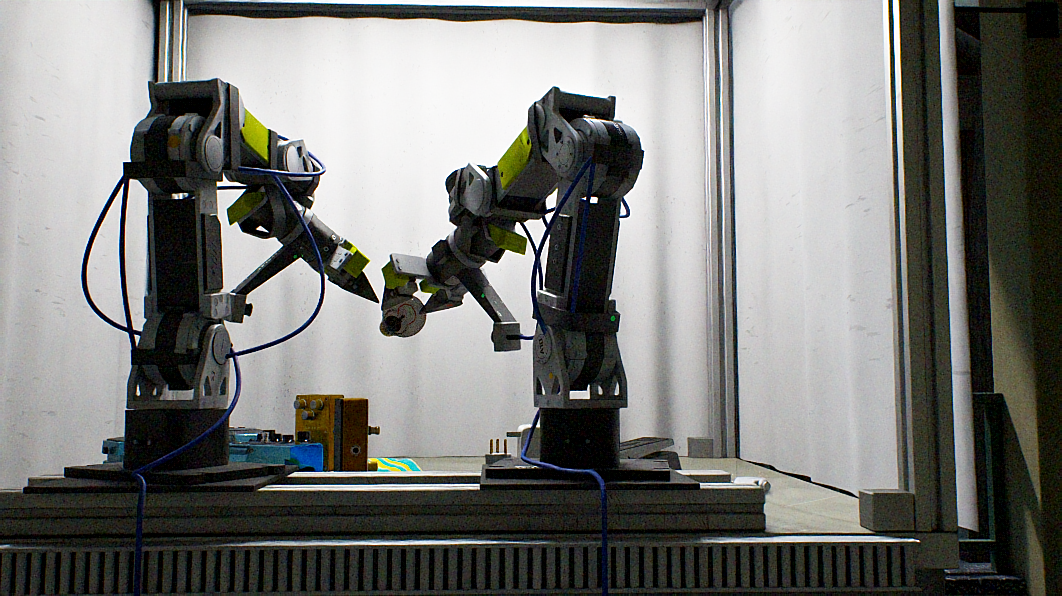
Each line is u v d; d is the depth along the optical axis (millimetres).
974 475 918
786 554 872
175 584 852
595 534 898
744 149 1738
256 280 1217
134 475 861
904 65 947
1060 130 1853
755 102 1692
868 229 1157
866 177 1164
